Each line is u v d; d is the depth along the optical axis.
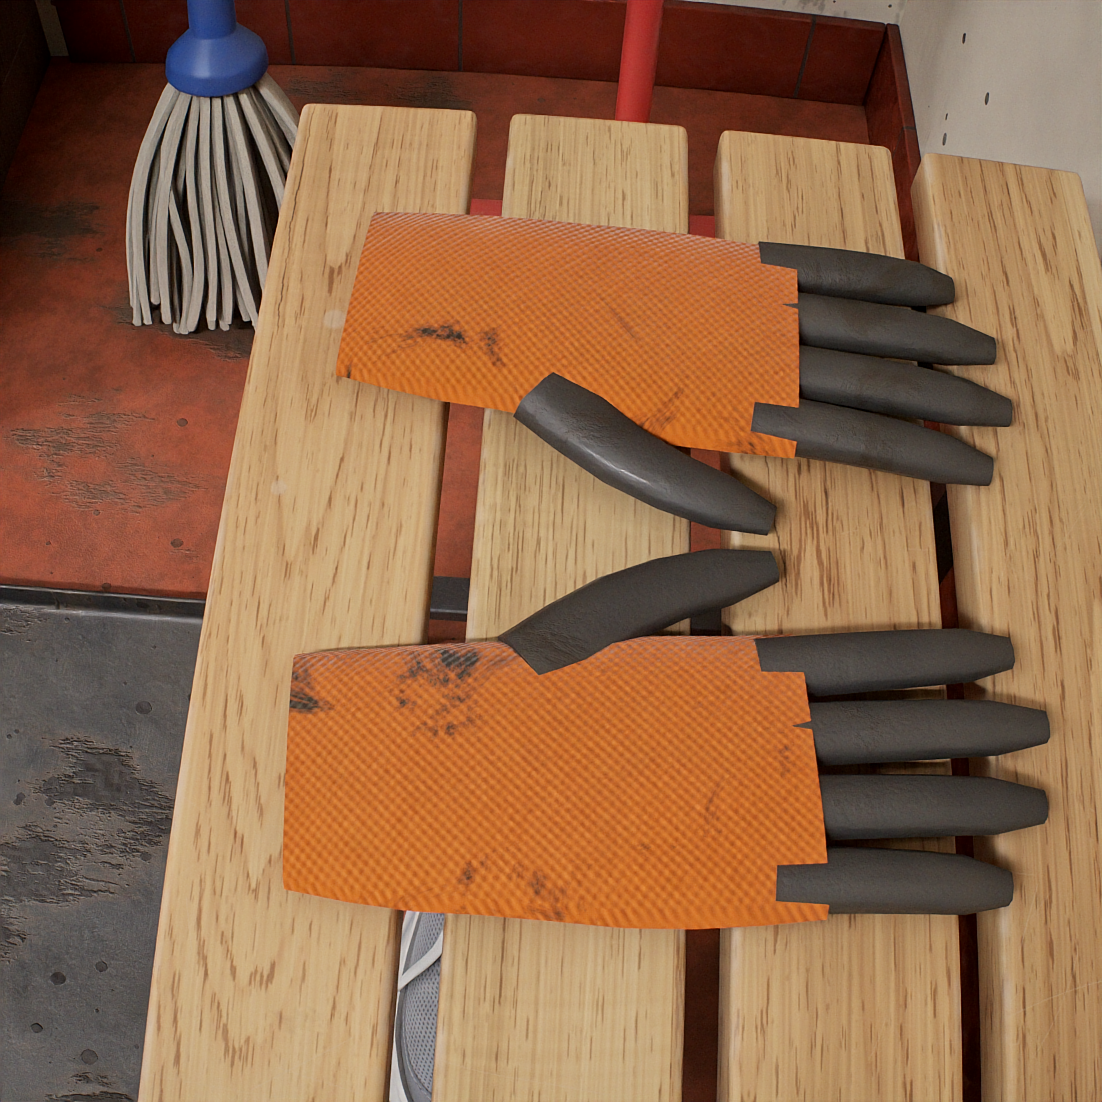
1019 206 0.567
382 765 0.424
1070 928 0.426
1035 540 0.492
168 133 0.904
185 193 0.957
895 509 0.495
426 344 0.497
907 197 1.046
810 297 0.514
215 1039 0.399
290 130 0.925
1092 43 0.698
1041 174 0.577
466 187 0.556
